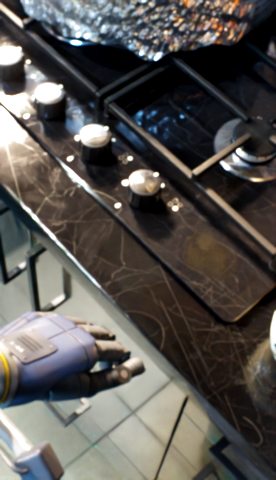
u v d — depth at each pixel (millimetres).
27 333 584
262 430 694
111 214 812
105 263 779
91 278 769
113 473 1521
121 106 886
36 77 902
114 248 789
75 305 986
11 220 995
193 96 904
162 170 839
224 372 723
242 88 919
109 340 661
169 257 779
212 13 837
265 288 768
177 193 824
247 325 753
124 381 622
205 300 755
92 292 786
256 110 901
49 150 845
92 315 953
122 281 769
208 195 794
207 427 859
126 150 851
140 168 838
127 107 886
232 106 848
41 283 1055
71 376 581
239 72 934
